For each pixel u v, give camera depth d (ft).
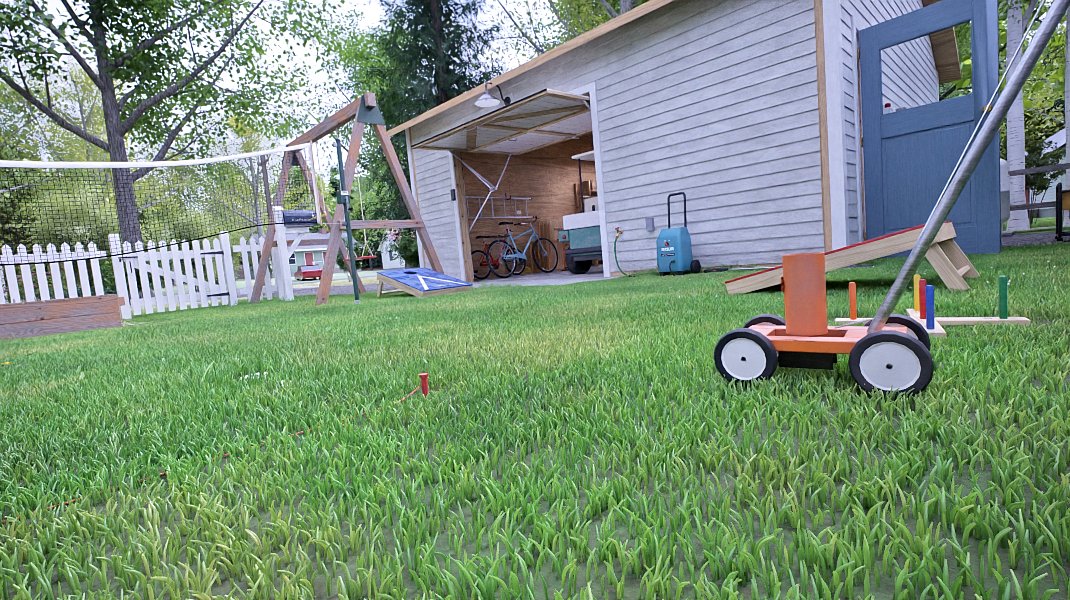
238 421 3.423
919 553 1.518
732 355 3.380
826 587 1.337
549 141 25.912
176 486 2.525
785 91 14.042
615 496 1.993
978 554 1.481
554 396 3.379
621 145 18.053
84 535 2.110
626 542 1.591
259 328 10.139
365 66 80.337
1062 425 2.207
